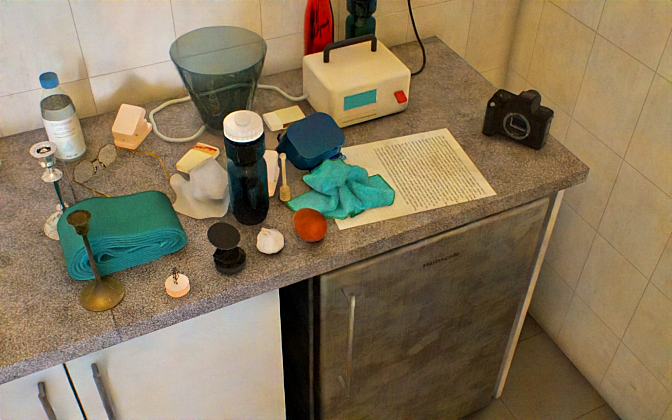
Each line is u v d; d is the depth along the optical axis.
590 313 2.089
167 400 1.408
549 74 1.950
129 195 1.293
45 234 1.314
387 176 1.465
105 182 1.426
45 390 1.232
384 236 1.335
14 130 1.531
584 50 1.802
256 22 1.634
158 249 1.263
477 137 1.574
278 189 1.426
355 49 1.623
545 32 1.915
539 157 1.527
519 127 1.558
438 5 1.846
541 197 1.529
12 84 1.466
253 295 1.264
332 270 1.356
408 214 1.382
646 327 1.889
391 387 1.733
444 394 1.891
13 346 1.128
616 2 1.663
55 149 1.213
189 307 1.208
